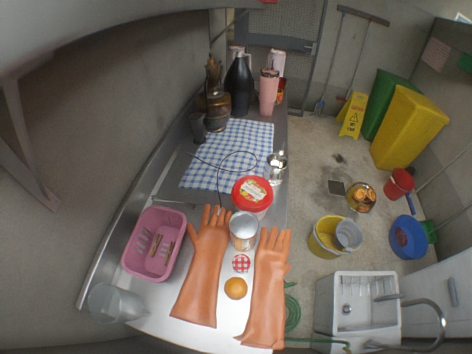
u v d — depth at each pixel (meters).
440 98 1.234
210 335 0.347
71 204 0.294
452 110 1.086
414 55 1.459
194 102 0.829
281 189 0.625
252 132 0.821
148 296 0.397
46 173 0.228
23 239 0.178
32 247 0.195
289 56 2.025
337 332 0.696
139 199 0.526
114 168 0.423
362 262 1.221
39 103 0.187
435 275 0.651
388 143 1.628
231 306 0.396
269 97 0.808
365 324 0.891
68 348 0.210
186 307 0.384
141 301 0.386
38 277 0.198
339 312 0.976
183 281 0.431
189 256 0.476
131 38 0.355
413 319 0.678
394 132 1.514
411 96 1.216
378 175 1.813
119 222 0.437
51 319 0.202
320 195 1.640
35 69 0.159
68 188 0.284
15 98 0.058
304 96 2.217
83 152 0.313
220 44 1.068
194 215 0.558
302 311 1.029
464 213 0.921
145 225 0.471
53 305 0.217
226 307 0.394
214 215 0.546
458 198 1.015
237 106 0.839
